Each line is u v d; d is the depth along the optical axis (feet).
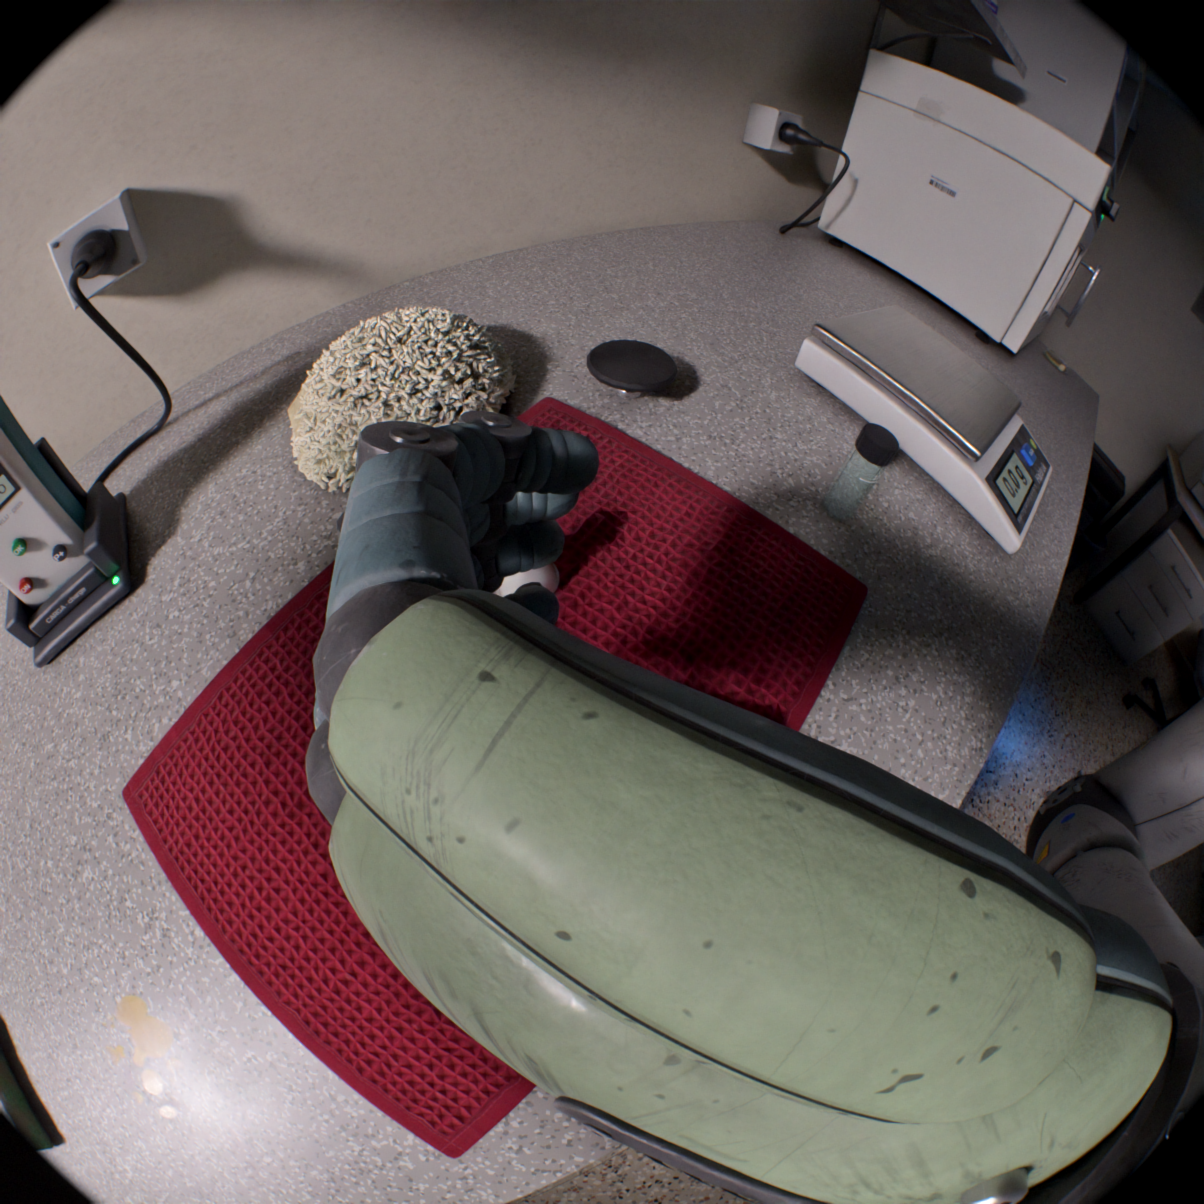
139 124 0.407
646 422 1.074
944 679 0.811
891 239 1.765
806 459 1.067
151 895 0.499
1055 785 3.580
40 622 0.608
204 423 1.023
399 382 0.831
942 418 0.955
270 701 0.689
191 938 0.483
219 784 0.610
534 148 1.289
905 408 1.032
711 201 1.938
